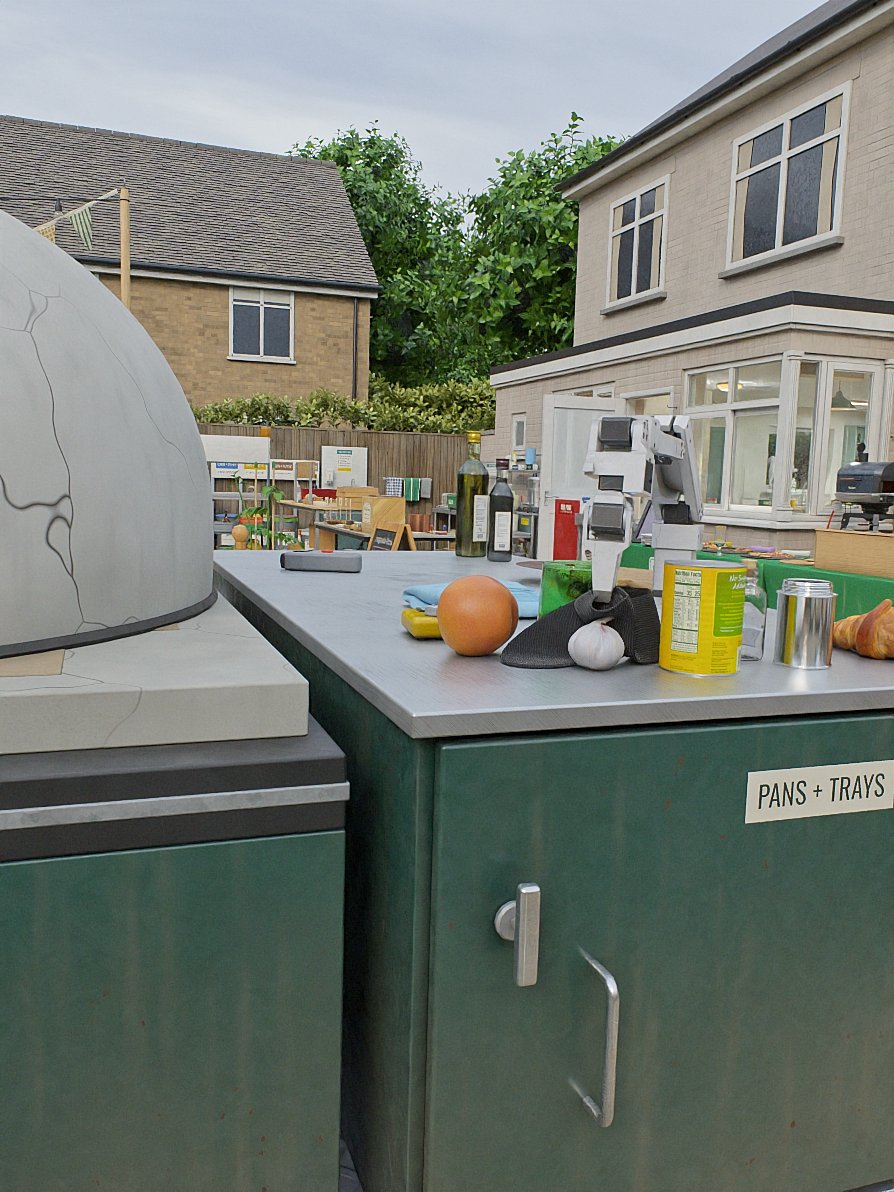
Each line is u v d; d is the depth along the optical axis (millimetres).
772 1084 888
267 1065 807
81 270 1155
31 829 722
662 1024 838
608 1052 778
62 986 743
